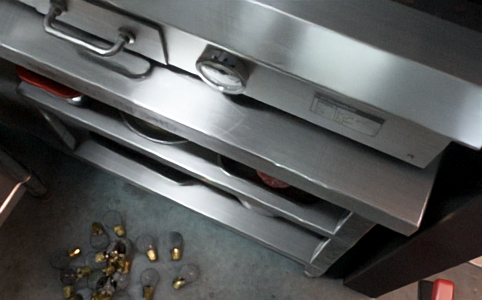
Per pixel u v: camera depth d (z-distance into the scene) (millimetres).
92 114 872
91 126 866
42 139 1158
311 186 557
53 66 597
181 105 577
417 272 830
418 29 369
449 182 685
